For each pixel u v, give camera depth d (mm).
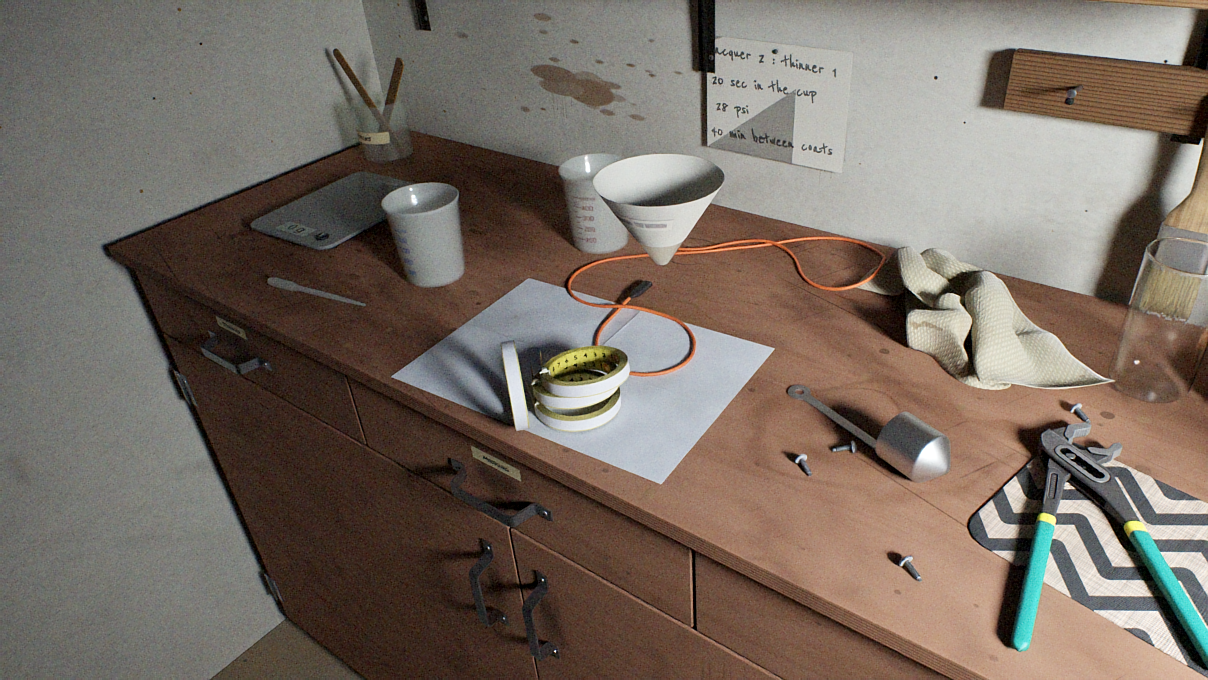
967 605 613
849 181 1073
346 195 1266
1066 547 650
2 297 1163
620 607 848
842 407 810
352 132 1538
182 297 1167
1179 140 823
